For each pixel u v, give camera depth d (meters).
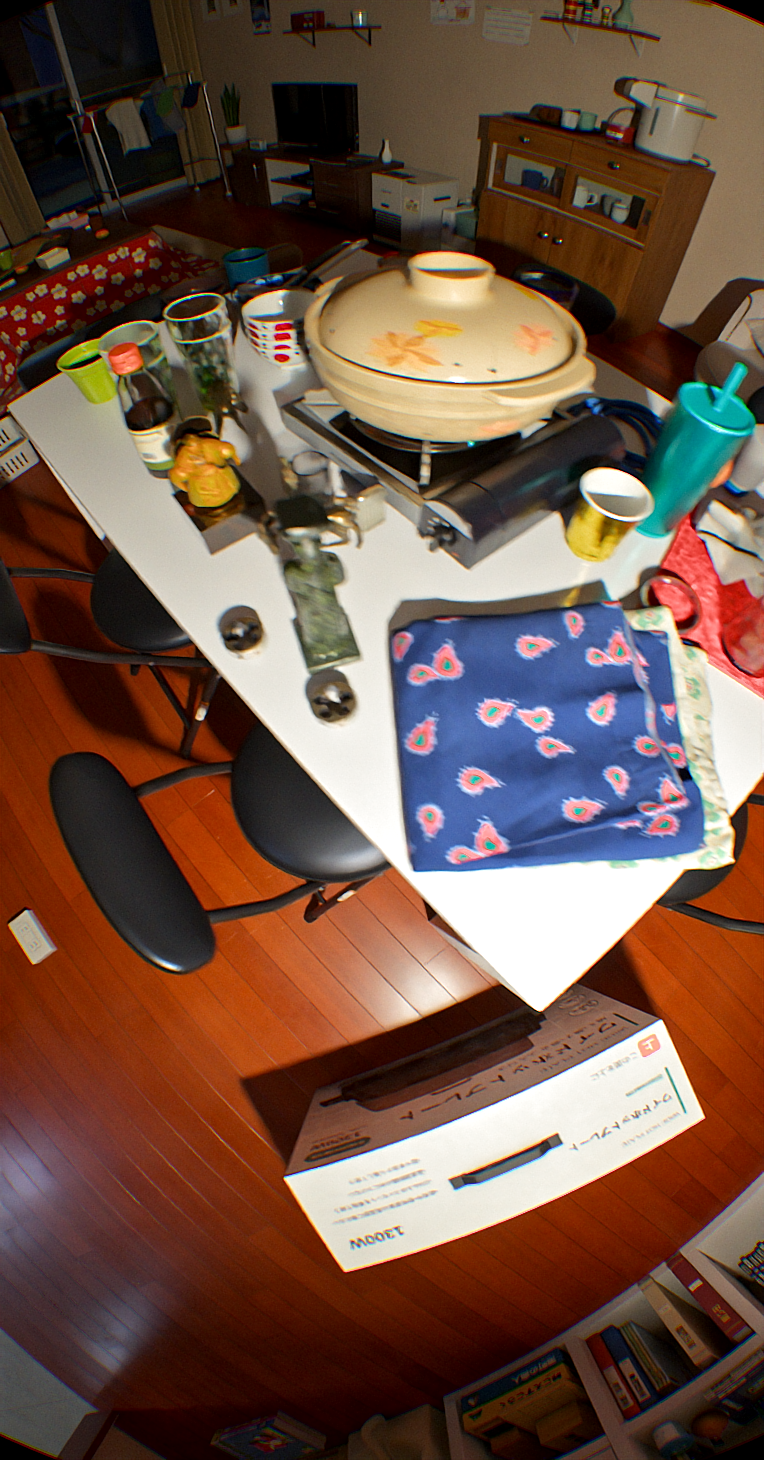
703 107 0.795
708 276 1.483
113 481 0.639
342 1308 0.792
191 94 1.727
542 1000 0.440
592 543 0.553
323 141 1.828
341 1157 0.630
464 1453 0.450
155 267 1.752
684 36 0.618
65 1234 0.831
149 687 1.297
